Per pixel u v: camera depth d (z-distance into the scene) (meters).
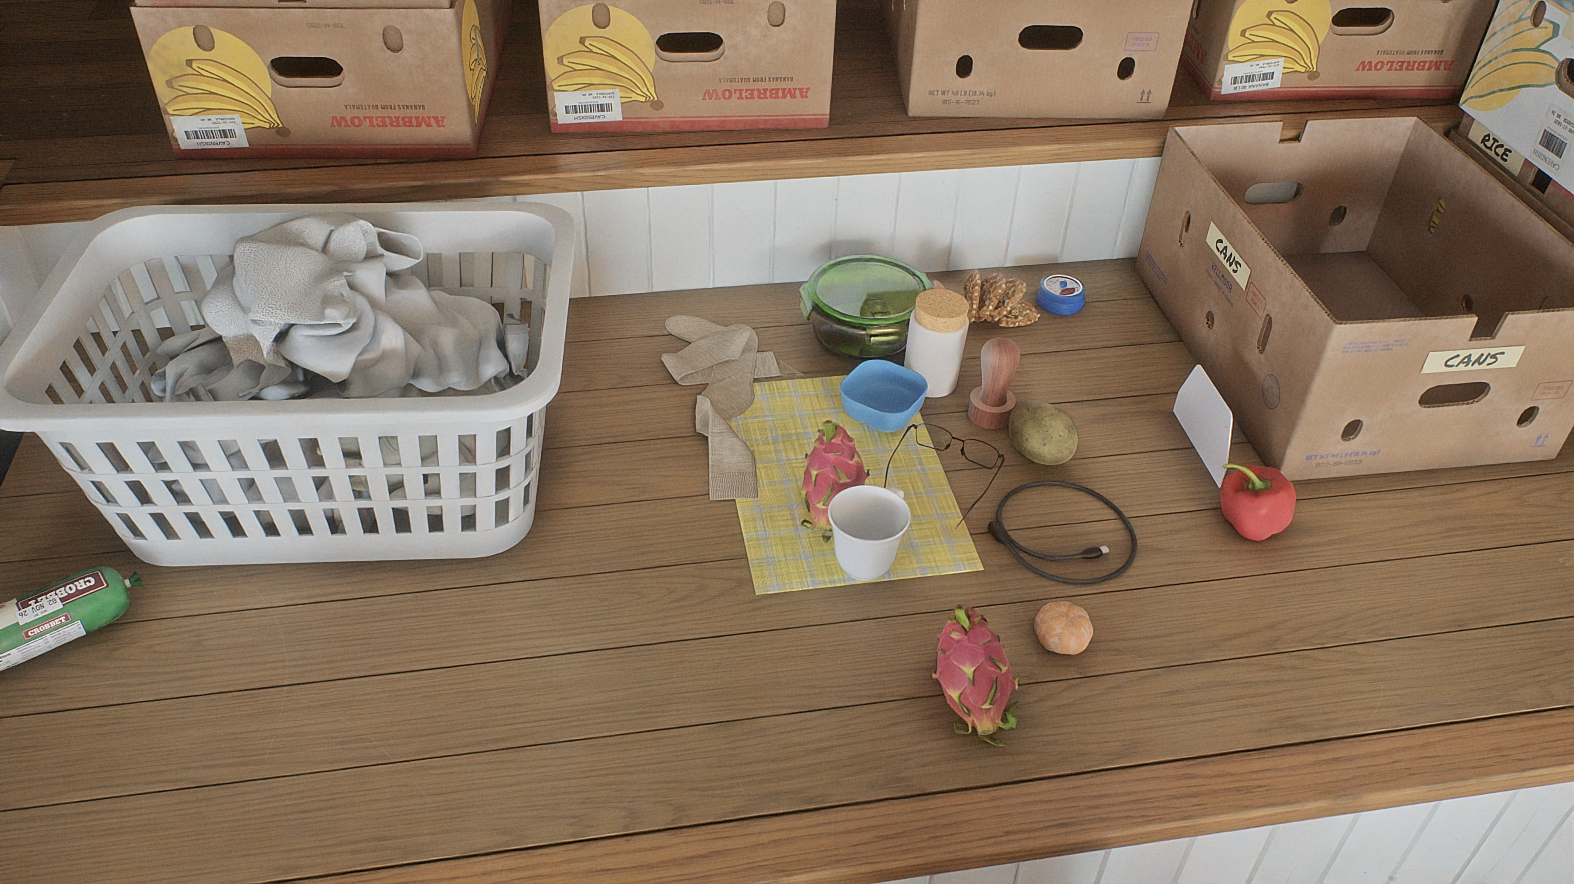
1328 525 1.492
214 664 1.288
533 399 1.219
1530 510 1.522
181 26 1.549
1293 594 1.405
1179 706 1.281
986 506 1.501
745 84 1.727
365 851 1.131
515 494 1.356
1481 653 1.346
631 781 1.195
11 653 1.251
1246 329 1.589
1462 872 1.401
